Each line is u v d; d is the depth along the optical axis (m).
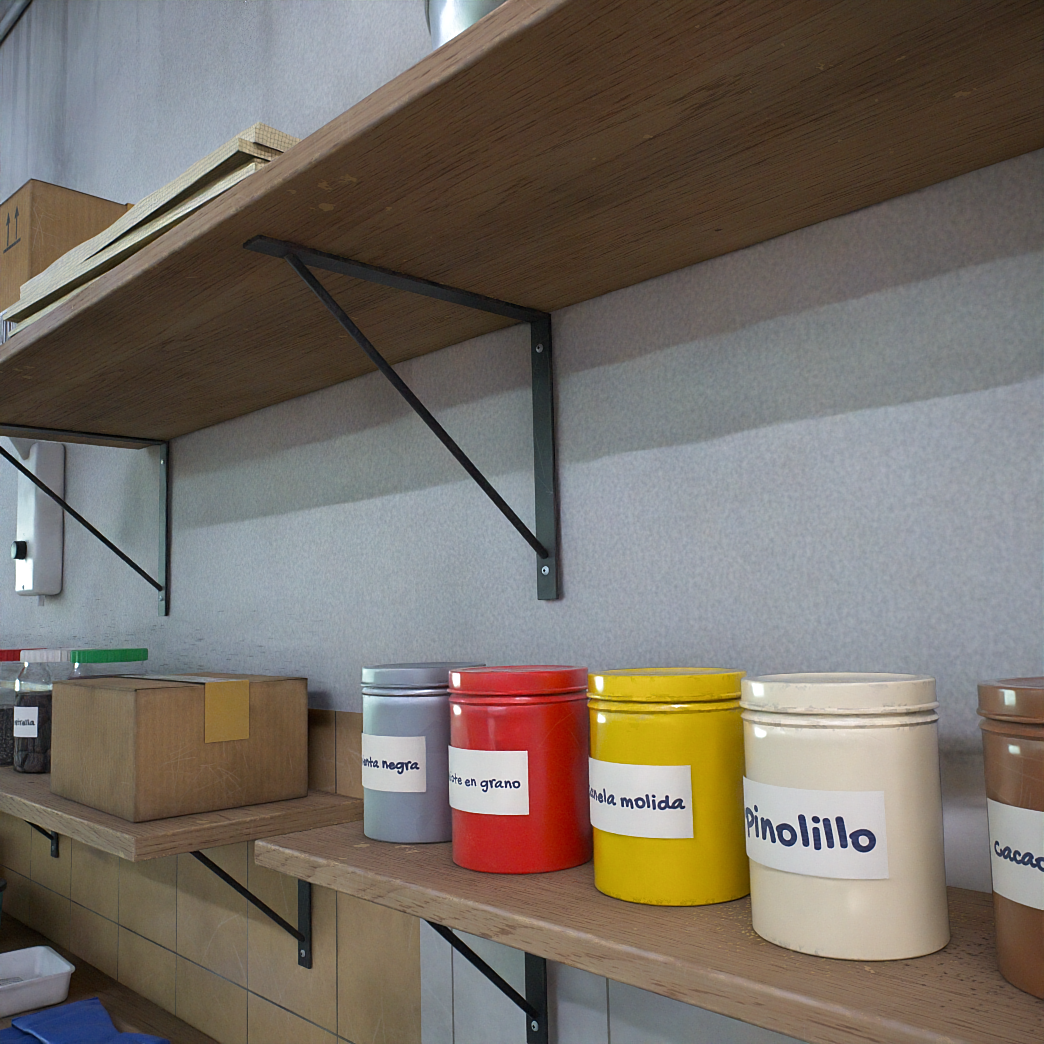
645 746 0.590
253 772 1.051
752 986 0.458
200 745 1.016
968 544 0.626
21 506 1.796
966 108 0.548
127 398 1.191
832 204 0.673
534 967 0.859
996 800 0.455
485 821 0.668
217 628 1.340
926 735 0.501
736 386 0.758
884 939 0.480
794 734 0.502
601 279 0.812
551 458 0.885
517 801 0.662
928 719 0.502
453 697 0.700
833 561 0.692
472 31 0.491
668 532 0.798
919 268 0.658
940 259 0.648
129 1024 1.341
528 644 0.907
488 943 0.926
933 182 0.642
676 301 0.803
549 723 0.672
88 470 1.705
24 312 0.987
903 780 0.490
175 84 1.525
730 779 0.594
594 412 0.862
